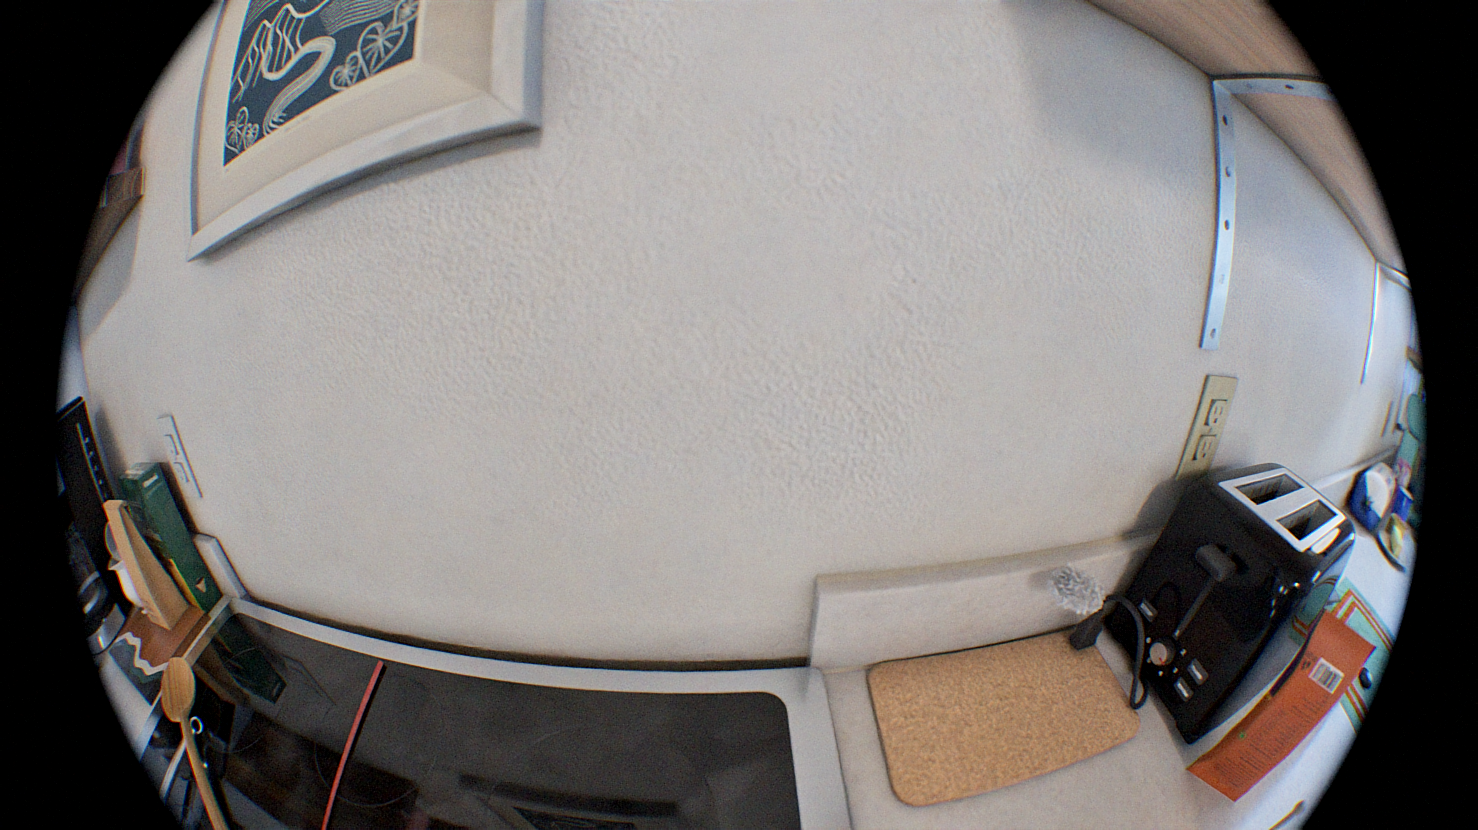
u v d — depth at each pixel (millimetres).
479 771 256
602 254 244
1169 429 309
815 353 274
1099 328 269
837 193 234
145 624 220
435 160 209
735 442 298
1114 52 176
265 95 142
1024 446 309
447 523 321
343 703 277
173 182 152
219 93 122
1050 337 272
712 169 226
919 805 245
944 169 226
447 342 260
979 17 180
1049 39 181
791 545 337
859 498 321
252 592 374
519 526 323
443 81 174
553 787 256
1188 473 327
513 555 335
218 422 269
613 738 301
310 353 253
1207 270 244
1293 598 152
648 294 256
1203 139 194
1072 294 259
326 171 178
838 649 362
